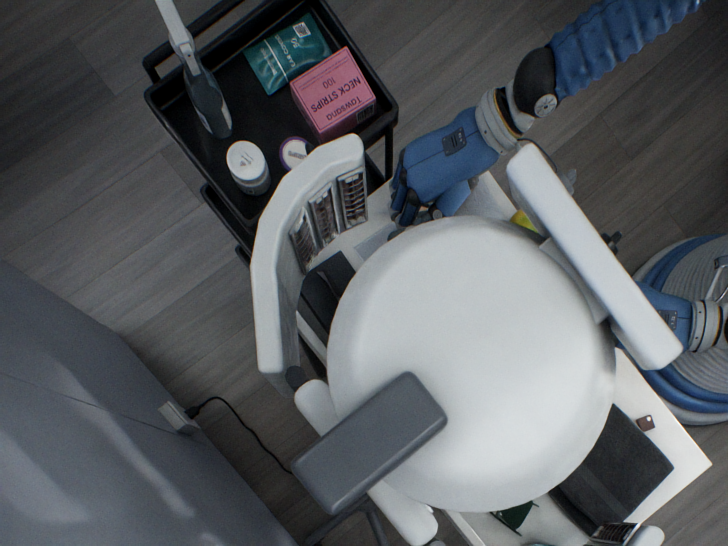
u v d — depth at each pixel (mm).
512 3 2153
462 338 740
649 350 749
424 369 739
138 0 2037
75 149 2008
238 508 1637
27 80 2001
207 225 2040
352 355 746
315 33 1275
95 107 2017
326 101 1236
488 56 2142
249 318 2046
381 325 740
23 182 1992
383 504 918
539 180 734
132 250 2016
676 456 1346
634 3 919
